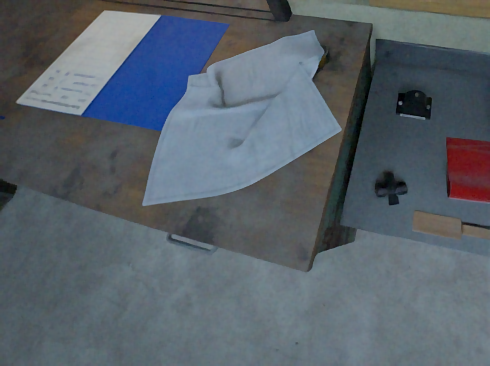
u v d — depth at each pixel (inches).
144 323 43.11
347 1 25.36
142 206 18.09
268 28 27.32
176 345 41.45
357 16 26.86
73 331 42.55
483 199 22.29
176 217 17.63
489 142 25.92
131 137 21.07
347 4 25.70
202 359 40.44
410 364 39.39
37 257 48.89
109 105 22.38
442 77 30.51
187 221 17.47
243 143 19.33
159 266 47.76
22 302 44.85
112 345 41.51
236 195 18.31
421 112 27.64
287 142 20.30
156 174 19.25
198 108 20.93
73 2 31.39
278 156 19.71
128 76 24.05
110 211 17.96
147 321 43.26
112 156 20.22
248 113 21.83
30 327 42.83
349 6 25.88
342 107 21.85
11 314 43.85
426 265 46.50
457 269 45.95
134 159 20.02
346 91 22.69
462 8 13.51
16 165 20.03
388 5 14.36
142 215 17.76
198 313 43.76
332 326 42.33
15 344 41.51
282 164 19.36
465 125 27.12
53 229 51.68
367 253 47.91
